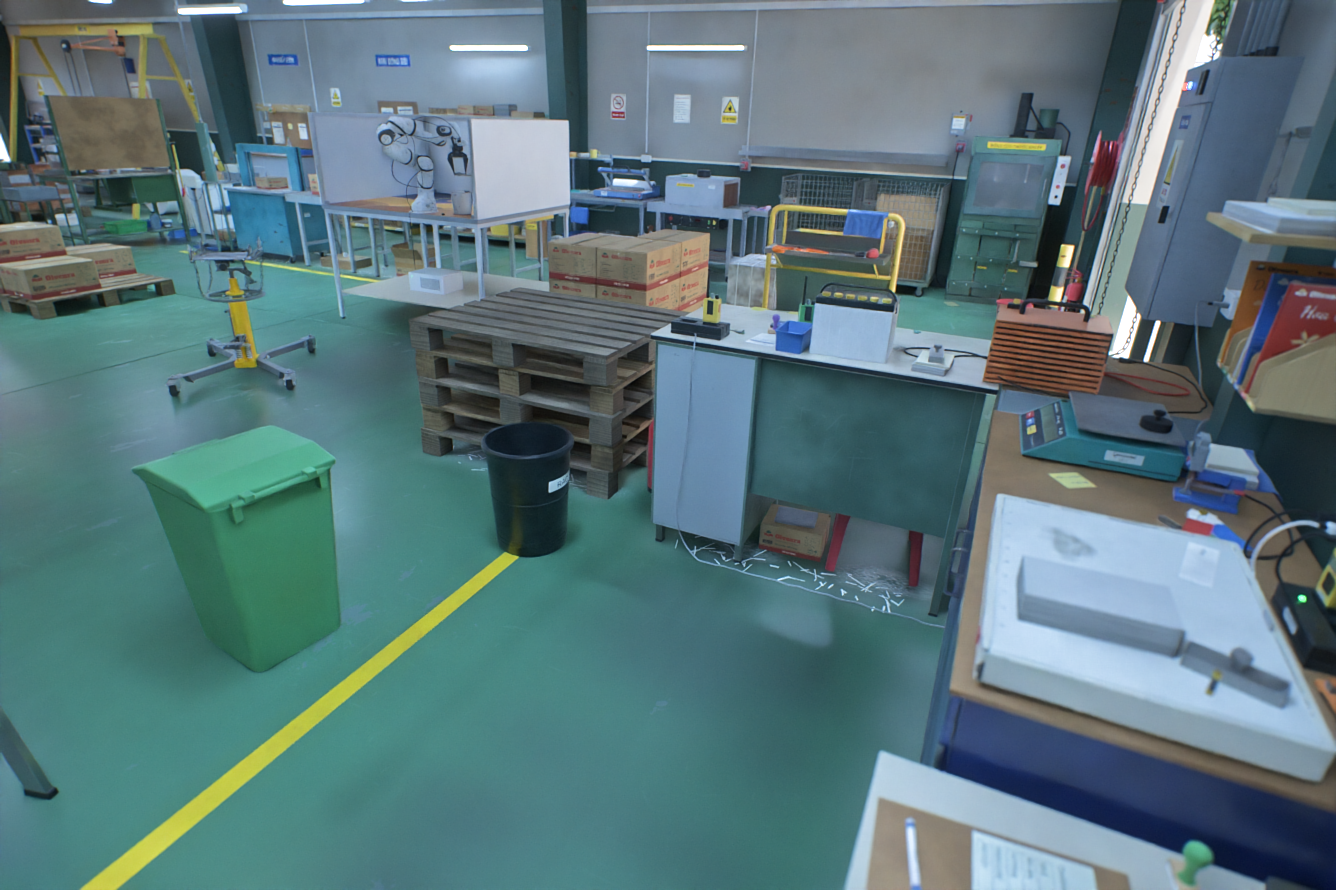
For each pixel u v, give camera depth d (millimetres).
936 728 1365
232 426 4056
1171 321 2657
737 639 2543
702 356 2680
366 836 1810
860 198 7844
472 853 1779
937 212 7281
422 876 1721
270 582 2238
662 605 2705
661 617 2640
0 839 1770
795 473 2739
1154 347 3453
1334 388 1425
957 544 3171
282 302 6598
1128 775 1022
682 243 5015
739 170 8676
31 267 5810
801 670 2411
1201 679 1032
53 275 5918
